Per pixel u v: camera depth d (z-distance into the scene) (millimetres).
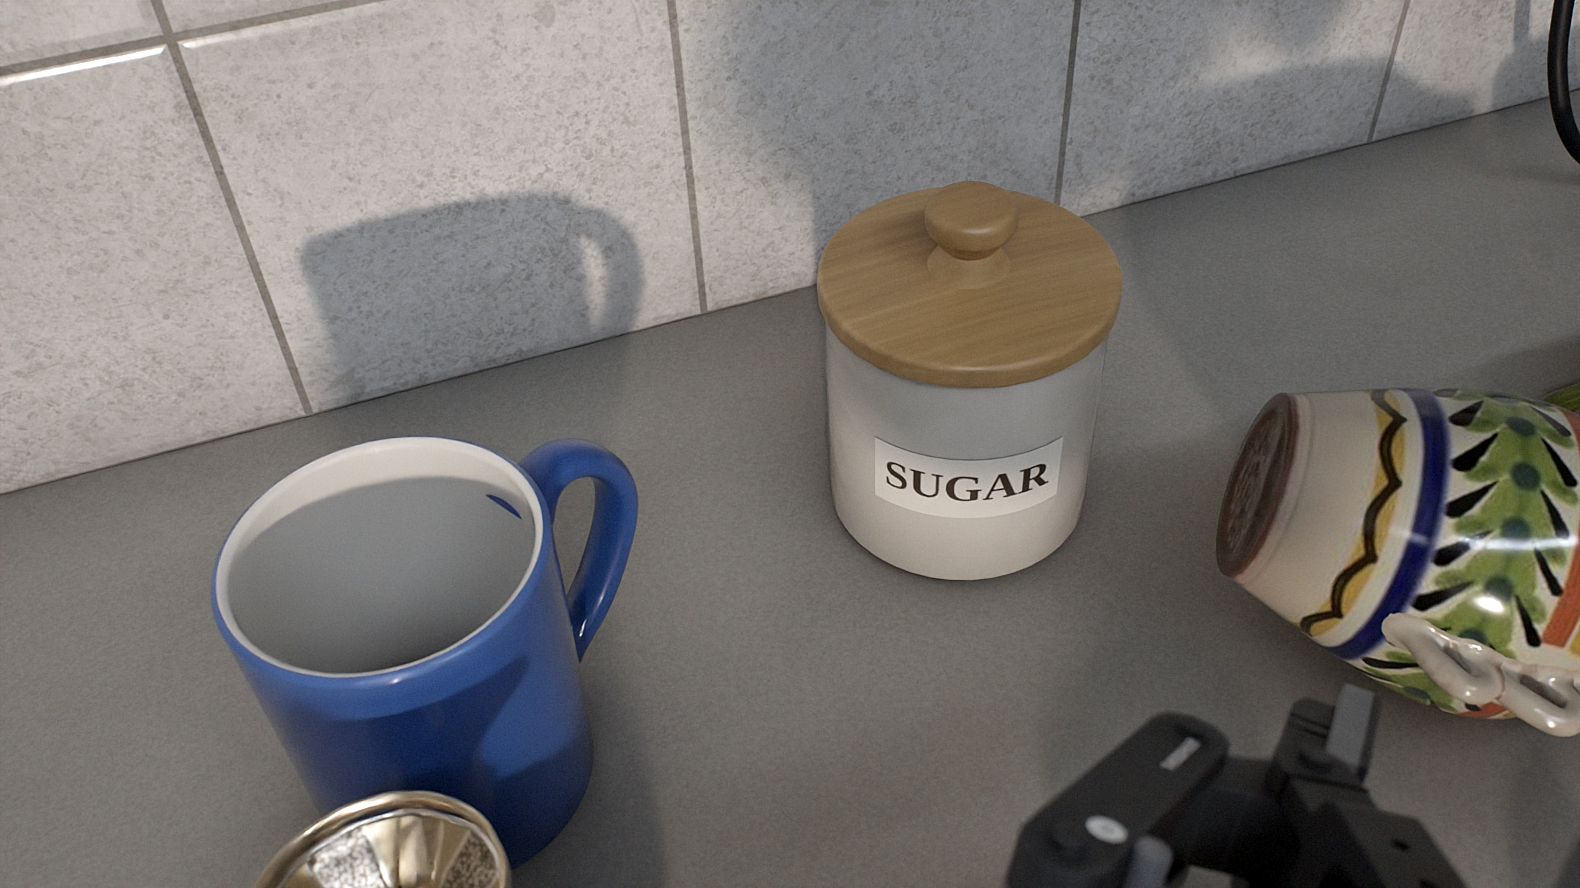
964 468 410
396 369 518
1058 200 575
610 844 387
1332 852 193
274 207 461
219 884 383
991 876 375
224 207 455
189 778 408
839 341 409
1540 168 597
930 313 398
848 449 434
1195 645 426
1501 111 629
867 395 409
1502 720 402
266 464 501
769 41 483
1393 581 357
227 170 447
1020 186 563
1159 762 207
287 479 357
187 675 435
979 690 418
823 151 520
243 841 392
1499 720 402
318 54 433
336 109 447
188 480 497
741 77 489
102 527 482
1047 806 188
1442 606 354
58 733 421
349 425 514
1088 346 392
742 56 484
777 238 539
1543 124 620
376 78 445
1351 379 508
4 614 456
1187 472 478
